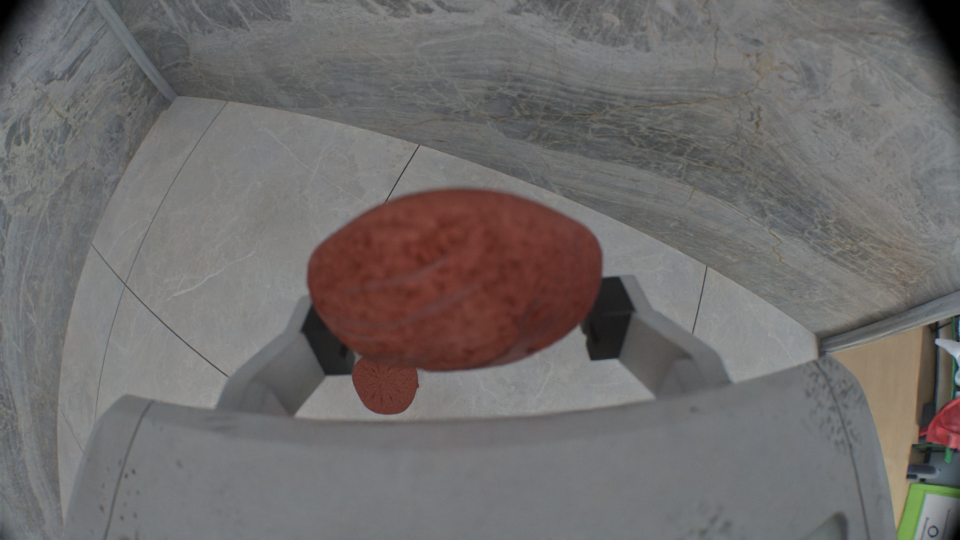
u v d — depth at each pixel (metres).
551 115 0.308
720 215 0.312
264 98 0.454
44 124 0.188
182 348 0.392
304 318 0.094
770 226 0.277
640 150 0.295
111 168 0.431
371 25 0.267
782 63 0.129
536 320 0.066
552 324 0.070
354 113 0.428
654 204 0.356
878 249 0.173
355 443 0.056
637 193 0.355
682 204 0.331
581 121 0.298
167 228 0.435
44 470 0.260
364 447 0.056
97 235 0.445
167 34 0.300
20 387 0.227
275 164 0.450
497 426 0.058
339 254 0.064
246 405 0.071
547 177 0.405
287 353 0.086
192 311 0.404
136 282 0.416
